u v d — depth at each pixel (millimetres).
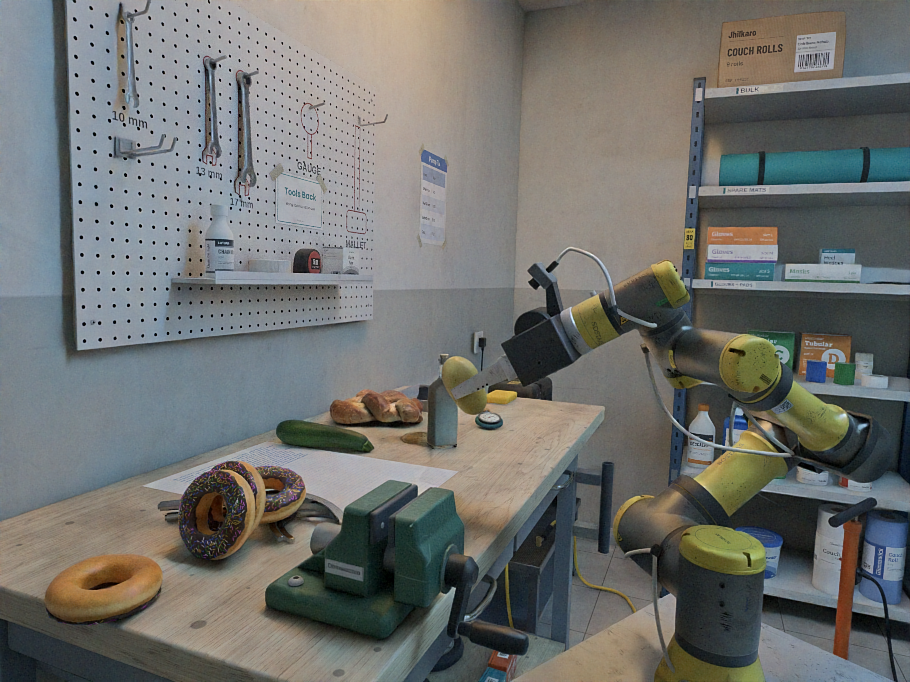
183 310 1077
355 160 1561
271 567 714
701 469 2398
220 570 703
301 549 763
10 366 835
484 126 2471
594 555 2785
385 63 1713
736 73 2238
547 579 2365
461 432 1359
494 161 2609
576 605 2353
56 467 904
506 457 1179
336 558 607
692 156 2262
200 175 1094
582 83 2797
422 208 1984
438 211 2105
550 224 2903
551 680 757
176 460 1112
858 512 1652
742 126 2565
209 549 711
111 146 929
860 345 2467
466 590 596
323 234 1452
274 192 1281
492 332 2727
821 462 765
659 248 2727
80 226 892
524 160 2927
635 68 2706
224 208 1064
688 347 735
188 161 1067
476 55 2342
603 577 2581
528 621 1992
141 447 1040
